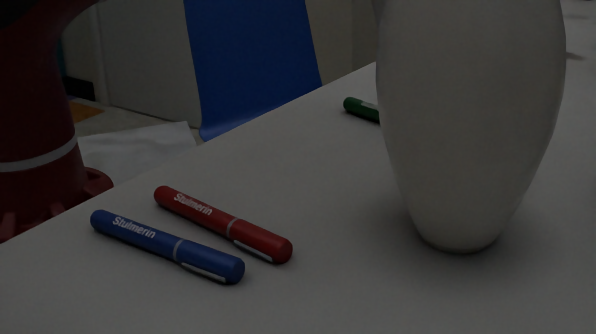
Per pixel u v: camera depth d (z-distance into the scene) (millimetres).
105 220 452
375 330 356
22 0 602
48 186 731
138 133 1017
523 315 361
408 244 438
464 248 417
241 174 547
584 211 469
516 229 450
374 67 825
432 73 347
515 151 360
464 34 334
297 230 460
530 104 347
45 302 385
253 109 1463
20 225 728
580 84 750
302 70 1526
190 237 455
